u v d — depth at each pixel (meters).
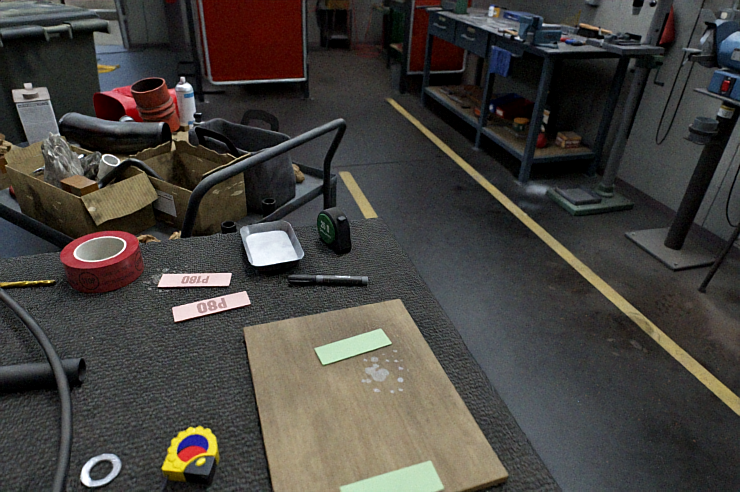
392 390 0.671
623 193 3.463
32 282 0.842
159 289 0.856
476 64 5.245
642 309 2.361
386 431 0.616
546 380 1.951
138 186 1.393
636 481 1.599
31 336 0.746
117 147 1.590
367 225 1.075
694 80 2.907
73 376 0.658
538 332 2.189
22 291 0.834
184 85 1.859
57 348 0.729
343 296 0.861
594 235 2.944
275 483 0.552
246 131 1.705
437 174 3.600
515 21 4.064
